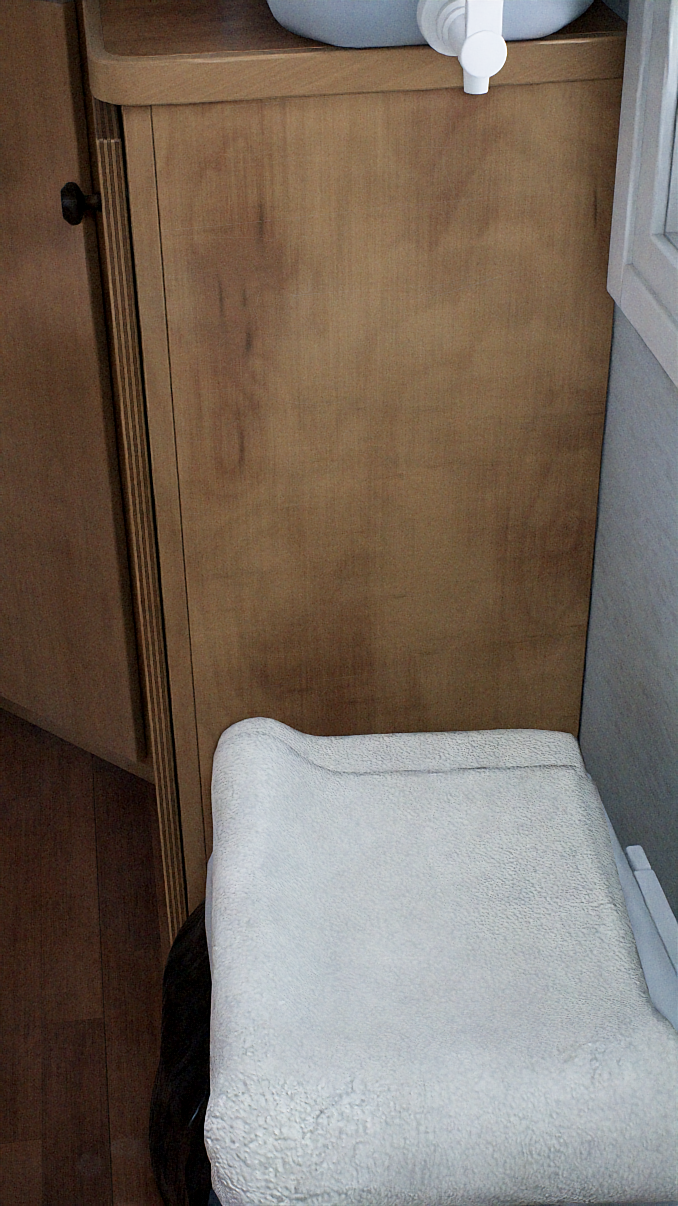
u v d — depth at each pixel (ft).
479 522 4.409
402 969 3.100
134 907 6.215
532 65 3.733
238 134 3.752
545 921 3.195
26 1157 5.284
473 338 4.115
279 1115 2.739
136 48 3.686
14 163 5.254
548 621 4.619
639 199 3.765
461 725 4.773
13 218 5.375
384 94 3.752
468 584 4.512
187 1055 3.457
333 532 4.359
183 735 4.644
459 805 3.476
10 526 6.159
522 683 4.724
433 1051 2.823
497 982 3.071
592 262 4.052
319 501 4.301
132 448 4.264
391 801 3.486
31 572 6.212
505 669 4.687
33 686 6.556
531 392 4.221
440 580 4.491
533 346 4.151
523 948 3.144
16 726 7.137
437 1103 2.730
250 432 4.164
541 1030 2.887
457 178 3.885
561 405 4.254
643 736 4.243
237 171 3.798
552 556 4.503
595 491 4.411
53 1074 5.561
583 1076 2.756
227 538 4.320
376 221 3.913
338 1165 2.700
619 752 4.474
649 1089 2.739
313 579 4.428
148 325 3.969
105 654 6.166
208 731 4.650
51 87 5.005
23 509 6.062
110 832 6.565
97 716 6.383
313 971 3.042
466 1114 2.723
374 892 3.276
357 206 3.886
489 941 3.163
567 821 3.425
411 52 3.677
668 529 3.893
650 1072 2.753
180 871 5.063
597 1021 2.880
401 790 3.514
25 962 5.988
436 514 4.376
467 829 3.424
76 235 5.234
